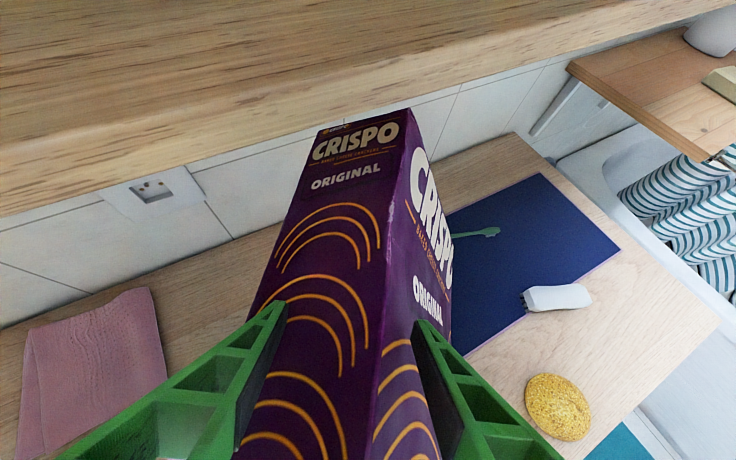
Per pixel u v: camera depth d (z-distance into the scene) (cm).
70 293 36.1
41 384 31.1
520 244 46.2
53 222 27.2
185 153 7.6
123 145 6.7
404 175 12.5
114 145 6.6
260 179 36.1
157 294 38.0
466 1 10.9
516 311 40.4
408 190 12.9
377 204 11.2
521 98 52.2
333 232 11.4
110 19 8.4
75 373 32.0
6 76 6.8
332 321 9.1
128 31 8.1
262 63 7.8
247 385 5.8
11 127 6.0
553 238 47.3
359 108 9.4
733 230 77.6
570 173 96.8
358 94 8.9
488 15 10.4
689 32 55.6
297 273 11.0
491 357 37.2
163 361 33.1
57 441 28.8
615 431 106.0
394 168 12.2
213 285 39.2
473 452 5.2
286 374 8.7
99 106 6.5
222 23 8.7
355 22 9.4
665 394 97.0
